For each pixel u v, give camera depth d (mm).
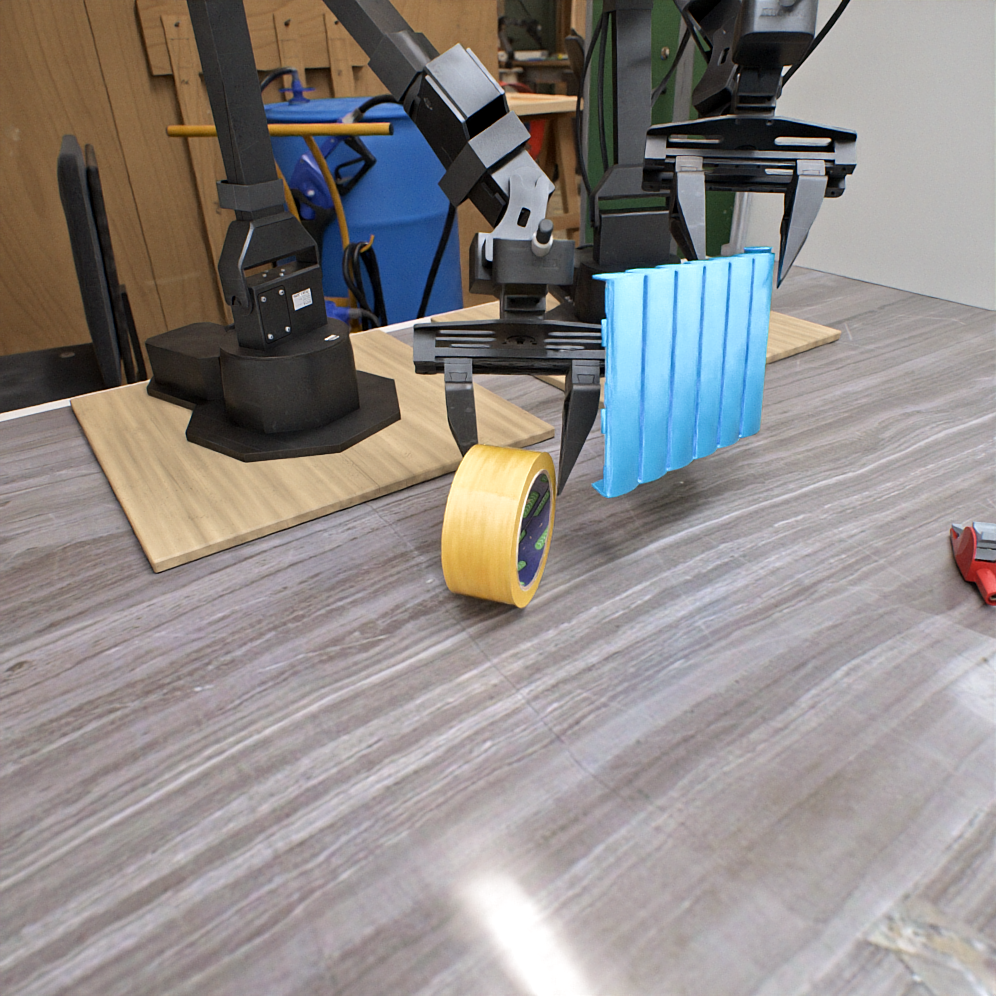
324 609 525
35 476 702
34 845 375
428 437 723
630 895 345
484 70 518
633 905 341
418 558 574
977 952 320
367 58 2503
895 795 386
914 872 351
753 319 558
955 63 981
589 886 349
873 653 474
